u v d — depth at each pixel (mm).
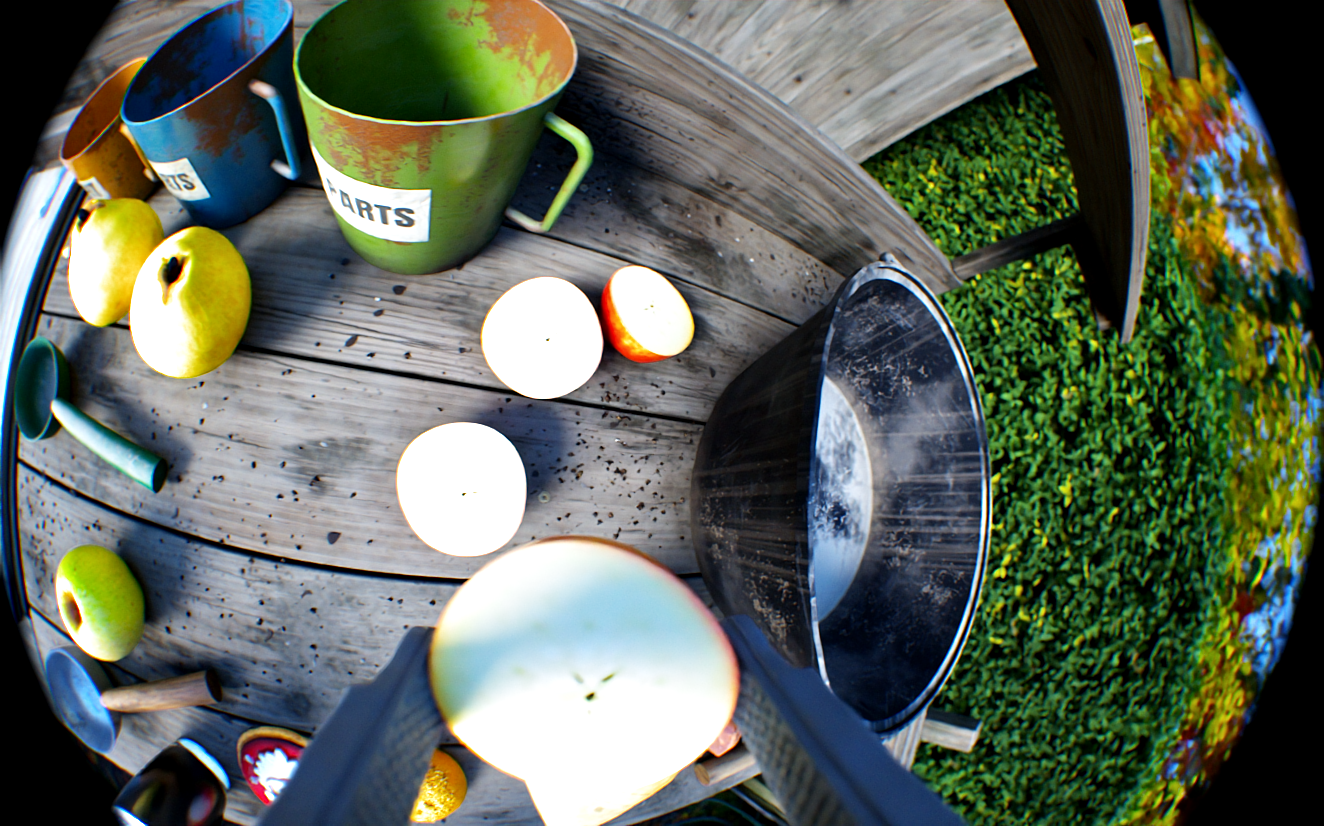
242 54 95
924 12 496
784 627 197
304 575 172
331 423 198
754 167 339
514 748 76
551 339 246
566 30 153
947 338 340
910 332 352
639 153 332
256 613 146
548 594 81
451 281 251
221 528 144
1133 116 52
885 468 451
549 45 166
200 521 134
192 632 111
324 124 99
